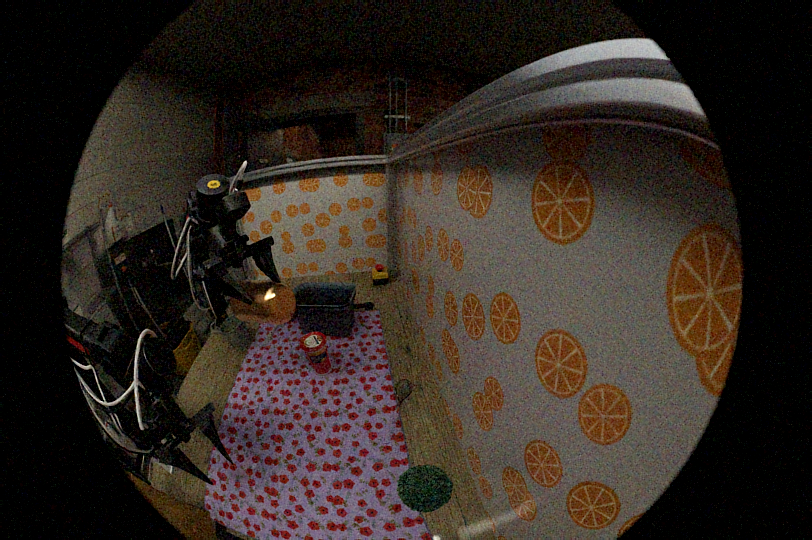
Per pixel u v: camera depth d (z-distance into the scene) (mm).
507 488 153
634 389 56
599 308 96
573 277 120
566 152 105
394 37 1237
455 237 330
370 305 792
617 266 81
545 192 137
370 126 2137
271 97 1646
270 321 259
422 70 1864
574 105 58
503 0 427
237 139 1193
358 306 785
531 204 156
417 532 157
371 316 730
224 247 242
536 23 563
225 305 575
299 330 645
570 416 105
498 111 120
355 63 1682
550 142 116
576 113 65
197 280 203
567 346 123
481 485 218
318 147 8938
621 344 75
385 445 332
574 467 78
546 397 138
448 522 172
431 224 444
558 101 66
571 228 117
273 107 1719
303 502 190
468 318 304
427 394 452
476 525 155
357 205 907
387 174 834
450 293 371
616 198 75
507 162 176
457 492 230
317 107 1876
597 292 98
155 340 134
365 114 2053
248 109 1622
